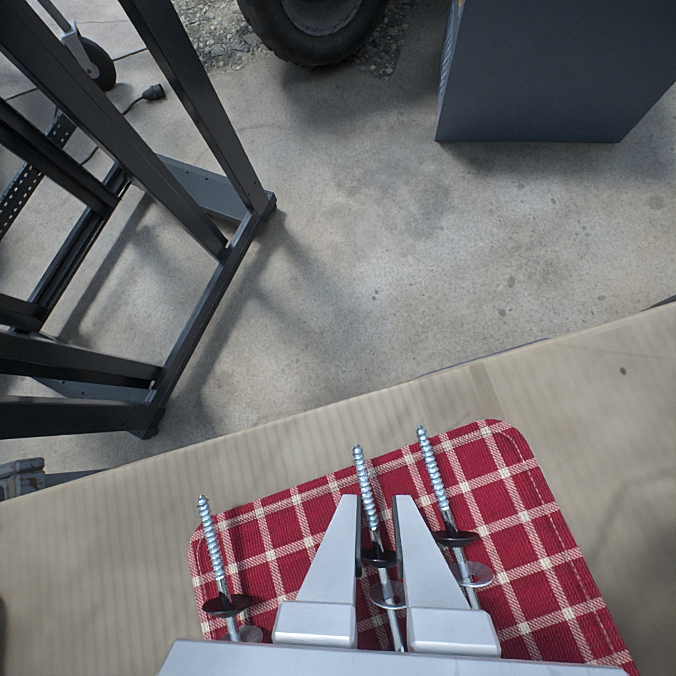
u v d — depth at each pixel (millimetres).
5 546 182
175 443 1062
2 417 590
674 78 897
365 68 1309
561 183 1103
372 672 81
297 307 1116
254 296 1145
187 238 1231
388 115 1246
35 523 183
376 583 151
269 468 174
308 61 1236
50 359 652
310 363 1067
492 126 1110
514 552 150
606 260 1028
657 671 137
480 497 157
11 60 454
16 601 175
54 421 691
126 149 629
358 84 1296
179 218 816
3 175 1414
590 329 171
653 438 156
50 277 1110
